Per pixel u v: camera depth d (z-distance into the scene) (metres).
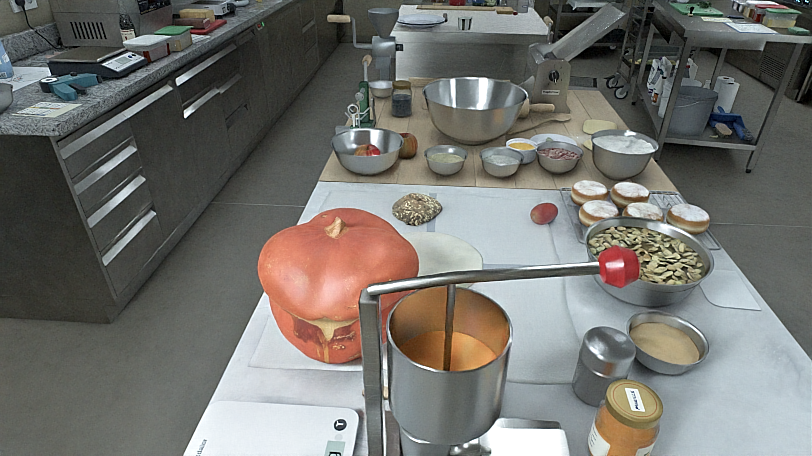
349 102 4.678
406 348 0.581
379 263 0.729
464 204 1.263
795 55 3.054
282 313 0.760
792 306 2.314
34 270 2.055
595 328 0.750
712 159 3.664
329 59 5.981
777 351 0.851
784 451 0.694
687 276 0.890
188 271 2.508
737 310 0.937
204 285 2.416
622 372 0.711
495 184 1.356
